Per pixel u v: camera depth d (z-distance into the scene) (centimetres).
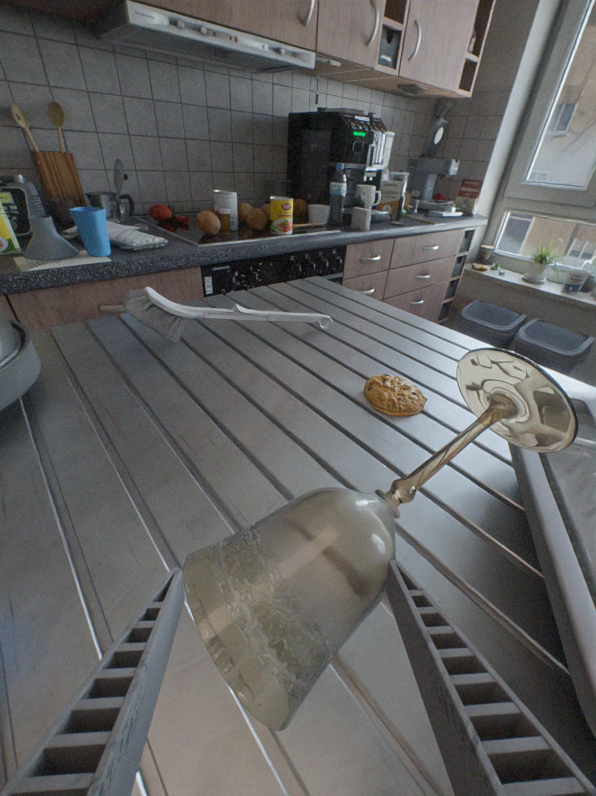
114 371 52.2
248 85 133.9
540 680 23.9
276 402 48.3
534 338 182.1
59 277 75.7
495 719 9.8
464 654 11.5
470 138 195.7
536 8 158.6
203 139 132.9
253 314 62.2
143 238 90.9
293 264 118.0
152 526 33.1
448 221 167.1
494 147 188.8
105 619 25.5
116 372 52.1
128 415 44.2
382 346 64.4
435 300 197.2
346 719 21.7
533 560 31.2
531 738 9.2
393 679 23.5
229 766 19.7
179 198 137.3
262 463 38.9
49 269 74.5
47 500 33.3
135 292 54.8
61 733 9.4
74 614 25.5
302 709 22.0
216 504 35.5
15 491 33.9
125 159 120.2
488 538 33.2
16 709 21.1
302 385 52.2
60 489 34.5
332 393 50.9
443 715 10.6
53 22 95.1
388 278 157.8
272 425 44.3
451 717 10.1
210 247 97.7
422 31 134.7
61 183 103.1
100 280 82.9
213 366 55.8
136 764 10.2
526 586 29.3
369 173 137.0
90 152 113.3
